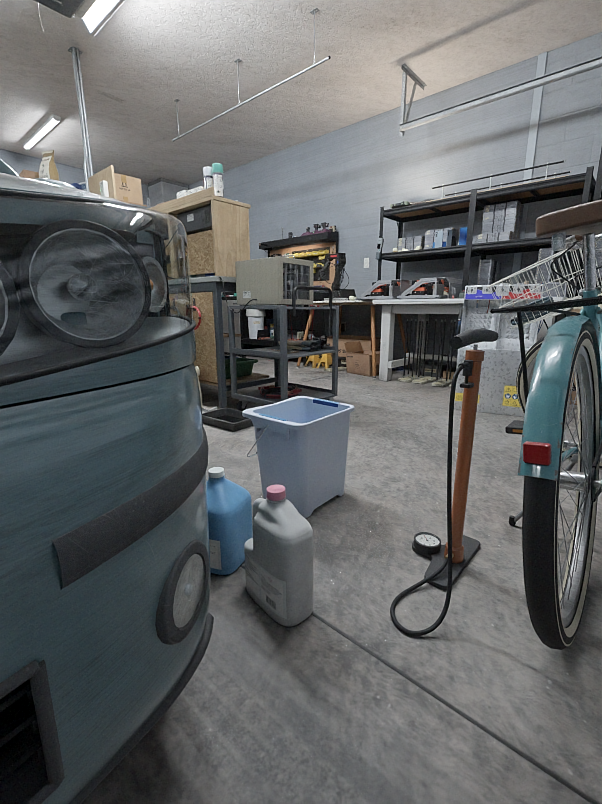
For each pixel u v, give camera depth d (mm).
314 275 5071
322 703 683
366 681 723
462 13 2749
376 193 4355
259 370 4337
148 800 548
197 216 2482
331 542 1152
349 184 4559
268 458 1311
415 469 1676
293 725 646
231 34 2963
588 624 854
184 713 666
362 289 4694
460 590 957
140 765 590
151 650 406
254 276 2275
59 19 2811
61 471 295
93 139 4812
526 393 789
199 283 2544
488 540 1163
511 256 3586
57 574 298
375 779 572
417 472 1645
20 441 273
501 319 2631
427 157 3923
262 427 1257
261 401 2380
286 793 556
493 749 612
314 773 580
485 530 1216
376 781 570
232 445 1966
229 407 2718
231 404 2803
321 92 3757
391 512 1322
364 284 4664
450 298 3218
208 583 552
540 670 746
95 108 4064
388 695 697
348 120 4316
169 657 439
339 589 960
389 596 937
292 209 5188
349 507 1355
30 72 3445
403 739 626
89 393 328
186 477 432
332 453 1331
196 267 2620
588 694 699
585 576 927
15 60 3278
